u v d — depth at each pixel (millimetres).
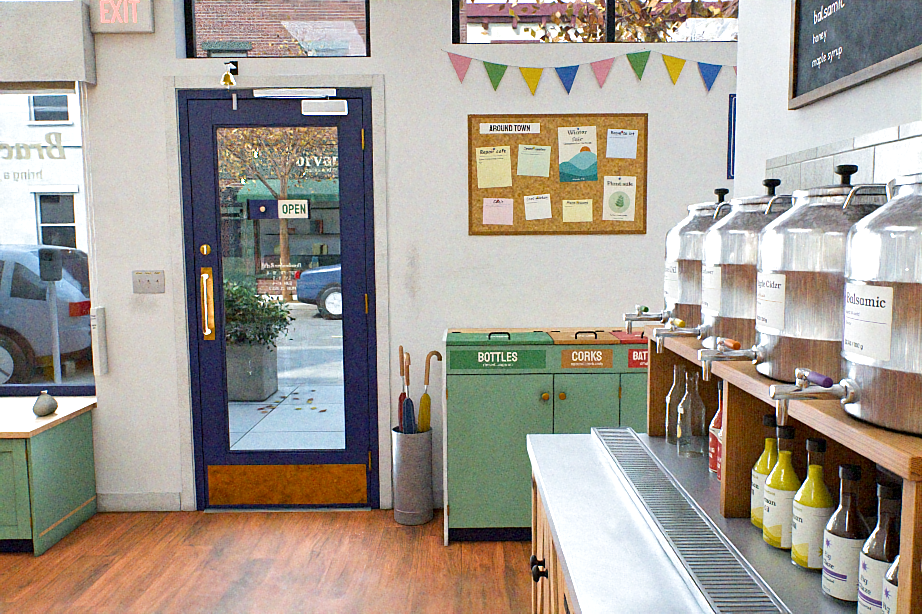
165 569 3154
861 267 875
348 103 3641
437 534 3501
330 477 3824
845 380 893
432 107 3644
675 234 1675
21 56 3501
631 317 1722
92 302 3731
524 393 3303
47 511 3366
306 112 3590
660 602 1030
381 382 3762
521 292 3736
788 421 1316
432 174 3676
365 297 3721
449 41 3614
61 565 3201
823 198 1105
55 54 3500
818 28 1569
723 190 1688
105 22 3557
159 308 3736
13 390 3942
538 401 3307
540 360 3288
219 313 3740
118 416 3789
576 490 1486
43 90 3582
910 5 1246
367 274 3720
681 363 1863
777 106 1806
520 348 3283
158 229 3697
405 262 3719
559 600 1426
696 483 1522
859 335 881
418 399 3787
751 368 1255
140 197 3681
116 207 3686
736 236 1356
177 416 3791
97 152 3659
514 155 3664
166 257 3711
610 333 3493
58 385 3948
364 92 3632
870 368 863
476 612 2771
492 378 3295
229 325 6212
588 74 3632
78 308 7381
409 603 2844
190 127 3649
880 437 824
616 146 3661
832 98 1536
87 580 3058
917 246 806
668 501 1367
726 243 1374
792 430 1185
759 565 1142
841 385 891
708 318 1432
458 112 3647
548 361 3289
